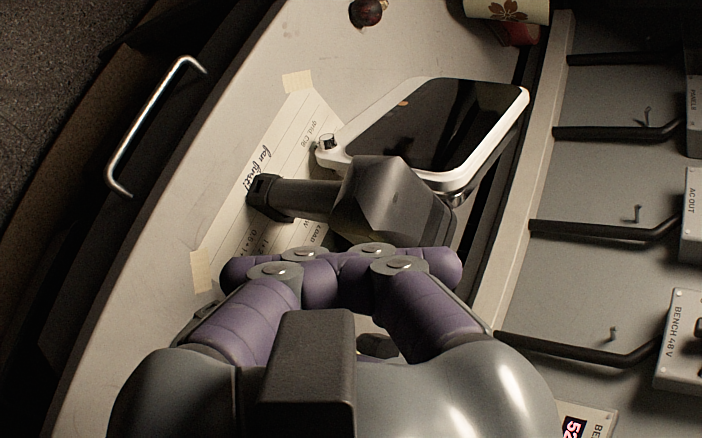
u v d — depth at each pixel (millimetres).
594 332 541
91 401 323
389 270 165
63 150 867
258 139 429
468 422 83
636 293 530
